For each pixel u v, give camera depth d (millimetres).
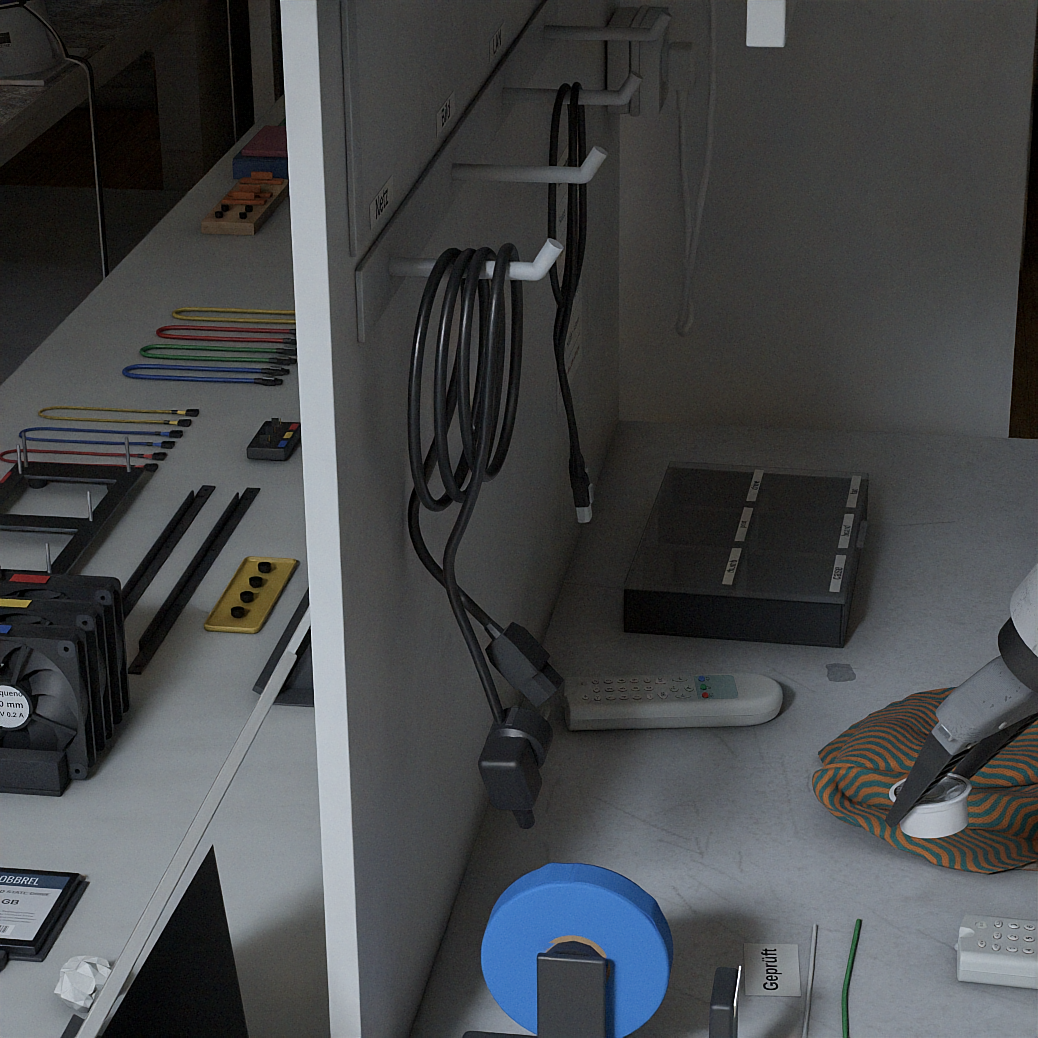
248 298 3111
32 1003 1749
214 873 1609
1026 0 2417
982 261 2521
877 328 2564
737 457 2494
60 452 2658
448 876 1732
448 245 1615
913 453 2498
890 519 2353
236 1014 1648
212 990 1644
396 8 1423
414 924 1617
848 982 1666
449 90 1592
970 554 2280
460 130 1613
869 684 2054
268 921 1839
